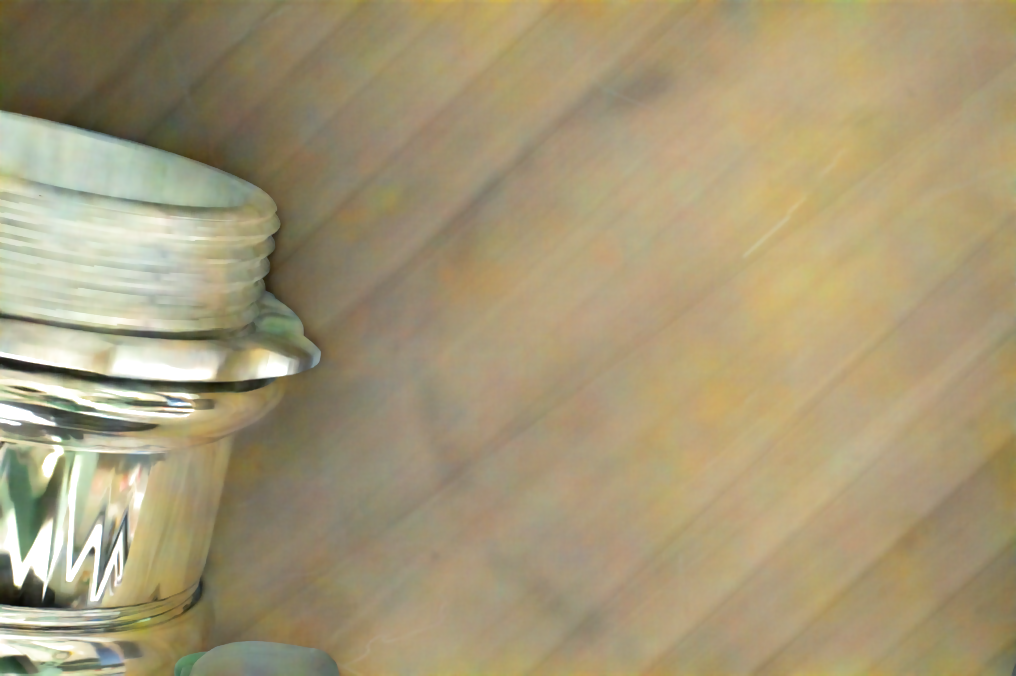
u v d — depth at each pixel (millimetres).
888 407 233
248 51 244
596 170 237
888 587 235
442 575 245
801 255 234
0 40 250
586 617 242
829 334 234
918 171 230
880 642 236
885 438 234
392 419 244
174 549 215
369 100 242
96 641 208
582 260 238
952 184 230
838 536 236
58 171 239
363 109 242
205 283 207
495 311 241
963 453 232
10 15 249
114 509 207
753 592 238
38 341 193
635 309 238
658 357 238
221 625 251
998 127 228
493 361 241
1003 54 228
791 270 234
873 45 230
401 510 245
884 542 235
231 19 244
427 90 240
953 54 229
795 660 238
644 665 241
